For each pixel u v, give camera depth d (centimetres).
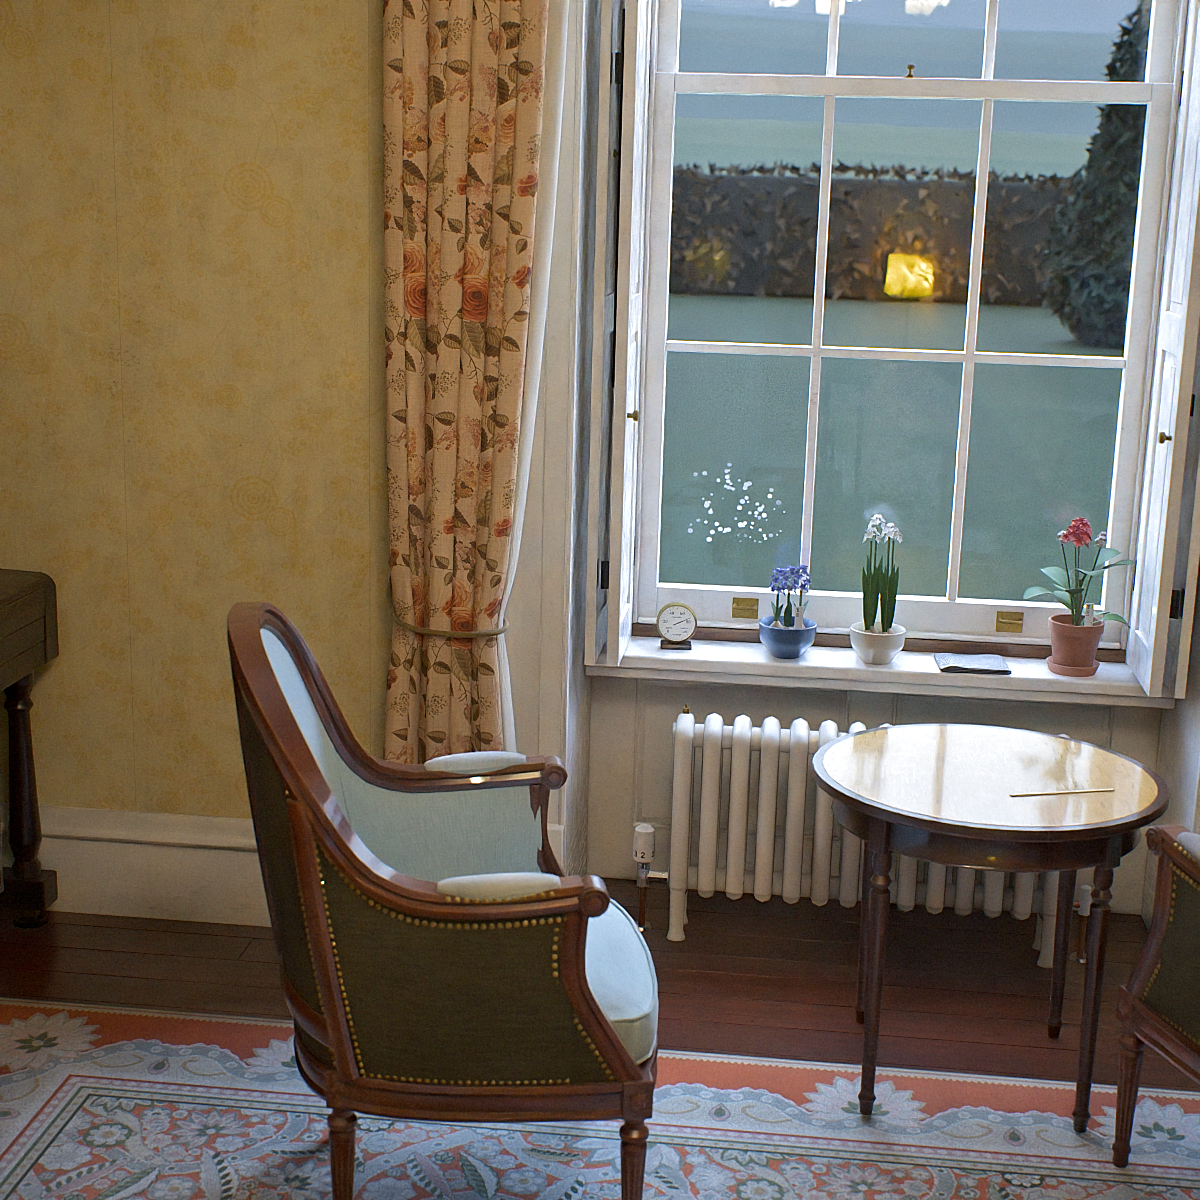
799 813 390.5
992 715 416.1
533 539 375.4
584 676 410.0
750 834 428.4
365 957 260.8
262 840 271.5
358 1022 264.4
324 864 257.2
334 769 301.2
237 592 387.5
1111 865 310.4
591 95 368.4
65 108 368.6
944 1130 321.6
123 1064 337.0
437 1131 316.4
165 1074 333.7
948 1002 373.6
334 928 259.8
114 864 402.5
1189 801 377.0
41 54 366.7
